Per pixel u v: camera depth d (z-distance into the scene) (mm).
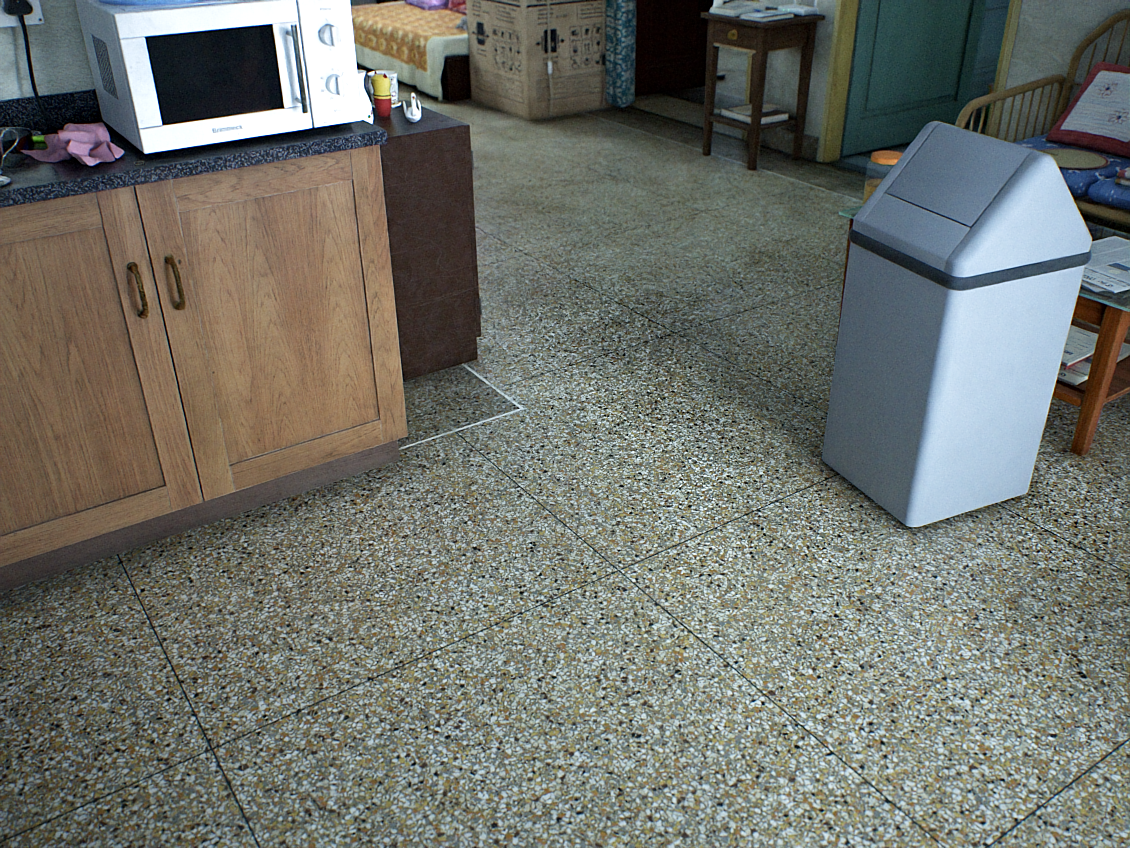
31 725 1867
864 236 2262
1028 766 1754
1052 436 2718
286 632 2079
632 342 3266
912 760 1769
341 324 2352
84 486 2166
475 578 2224
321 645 2044
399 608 2140
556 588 2191
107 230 1975
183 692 1935
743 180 4813
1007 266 2074
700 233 4168
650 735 1826
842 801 1695
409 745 1813
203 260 2112
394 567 2262
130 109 1964
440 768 1767
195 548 2334
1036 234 2066
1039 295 2153
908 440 2276
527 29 5666
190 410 2222
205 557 2304
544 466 2622
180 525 2378
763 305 3512
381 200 2273
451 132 2805
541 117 5949
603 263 3884
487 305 3545
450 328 3068
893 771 1748
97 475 2172
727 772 1751
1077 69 3832
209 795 1723
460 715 1874
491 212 4443
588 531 2371
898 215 2195
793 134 5157
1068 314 2220
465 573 2240
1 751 1814
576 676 1958
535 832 1650
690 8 6314
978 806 1683
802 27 4768
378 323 2396
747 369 3088
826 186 4711
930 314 2128
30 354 1996
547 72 5848
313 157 2146
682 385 3002
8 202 1833
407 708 1891
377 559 2289
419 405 2917
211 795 1723
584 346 3244
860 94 4997
